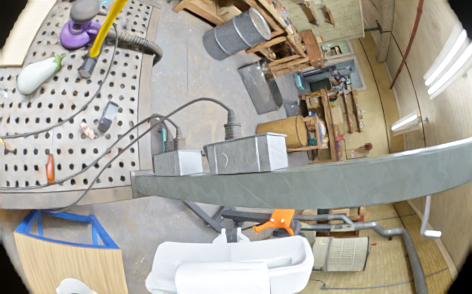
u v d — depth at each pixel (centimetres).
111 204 104.3
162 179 37.2
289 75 473.8
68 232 69.5
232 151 25.5
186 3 158.2
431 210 171.2
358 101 457.9
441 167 9.4
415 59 178.4
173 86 165.2
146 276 109.2
